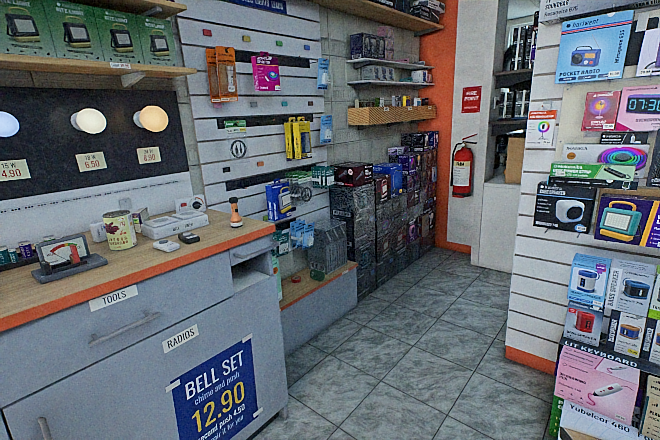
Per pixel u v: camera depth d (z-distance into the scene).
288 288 2.058
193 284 1.108
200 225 1.315
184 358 1.122
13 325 0.782
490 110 2.639
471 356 1.905
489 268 2.908
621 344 1.272
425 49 3.017
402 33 2.812
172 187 1.559
